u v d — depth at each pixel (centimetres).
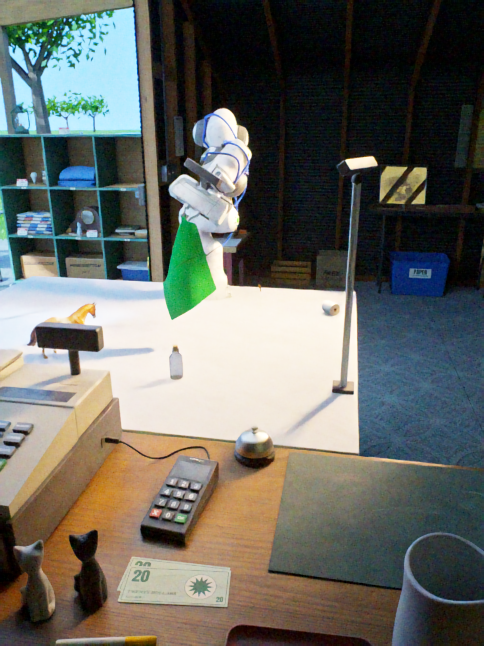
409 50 471.0
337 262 542.7
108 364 166.2
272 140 553.4
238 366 164.4
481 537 87.5
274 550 85.0
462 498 96.7
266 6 398.1
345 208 562.8
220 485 100.9
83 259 525.7
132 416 136.2
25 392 100.2
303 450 111.9
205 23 450.3
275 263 578.5
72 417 94.6
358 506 94.8
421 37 442.6
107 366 164.8
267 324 199.3
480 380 349.8
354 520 91.4
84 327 103.5
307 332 191.4
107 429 107.9
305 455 109.5
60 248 525.2
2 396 98.7
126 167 523.4
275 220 580.0
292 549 85.2
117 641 69.0
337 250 566.5
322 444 123.9
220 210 168.6
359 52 478.8
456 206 485.4
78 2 486.5
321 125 539.7
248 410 138.9
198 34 440.3
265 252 593.9
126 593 77.4
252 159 563.5
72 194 542.1
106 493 98.8
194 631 71.7
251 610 74.8
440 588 65.3
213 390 149.5
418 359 381.6
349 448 122.3
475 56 473.6
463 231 539.9
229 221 214.4
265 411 138.4
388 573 80.6
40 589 72.2
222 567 82.1
